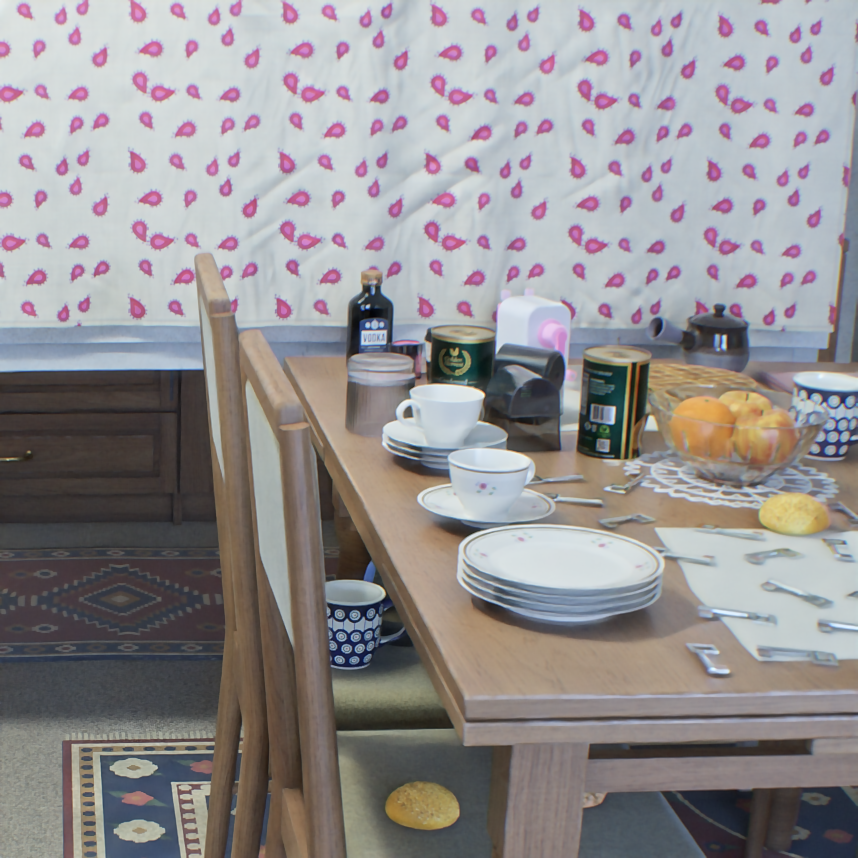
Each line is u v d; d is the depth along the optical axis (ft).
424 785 6.362
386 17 8.389
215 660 12.078
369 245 8.761
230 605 8.564
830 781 5.521
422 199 8.765
